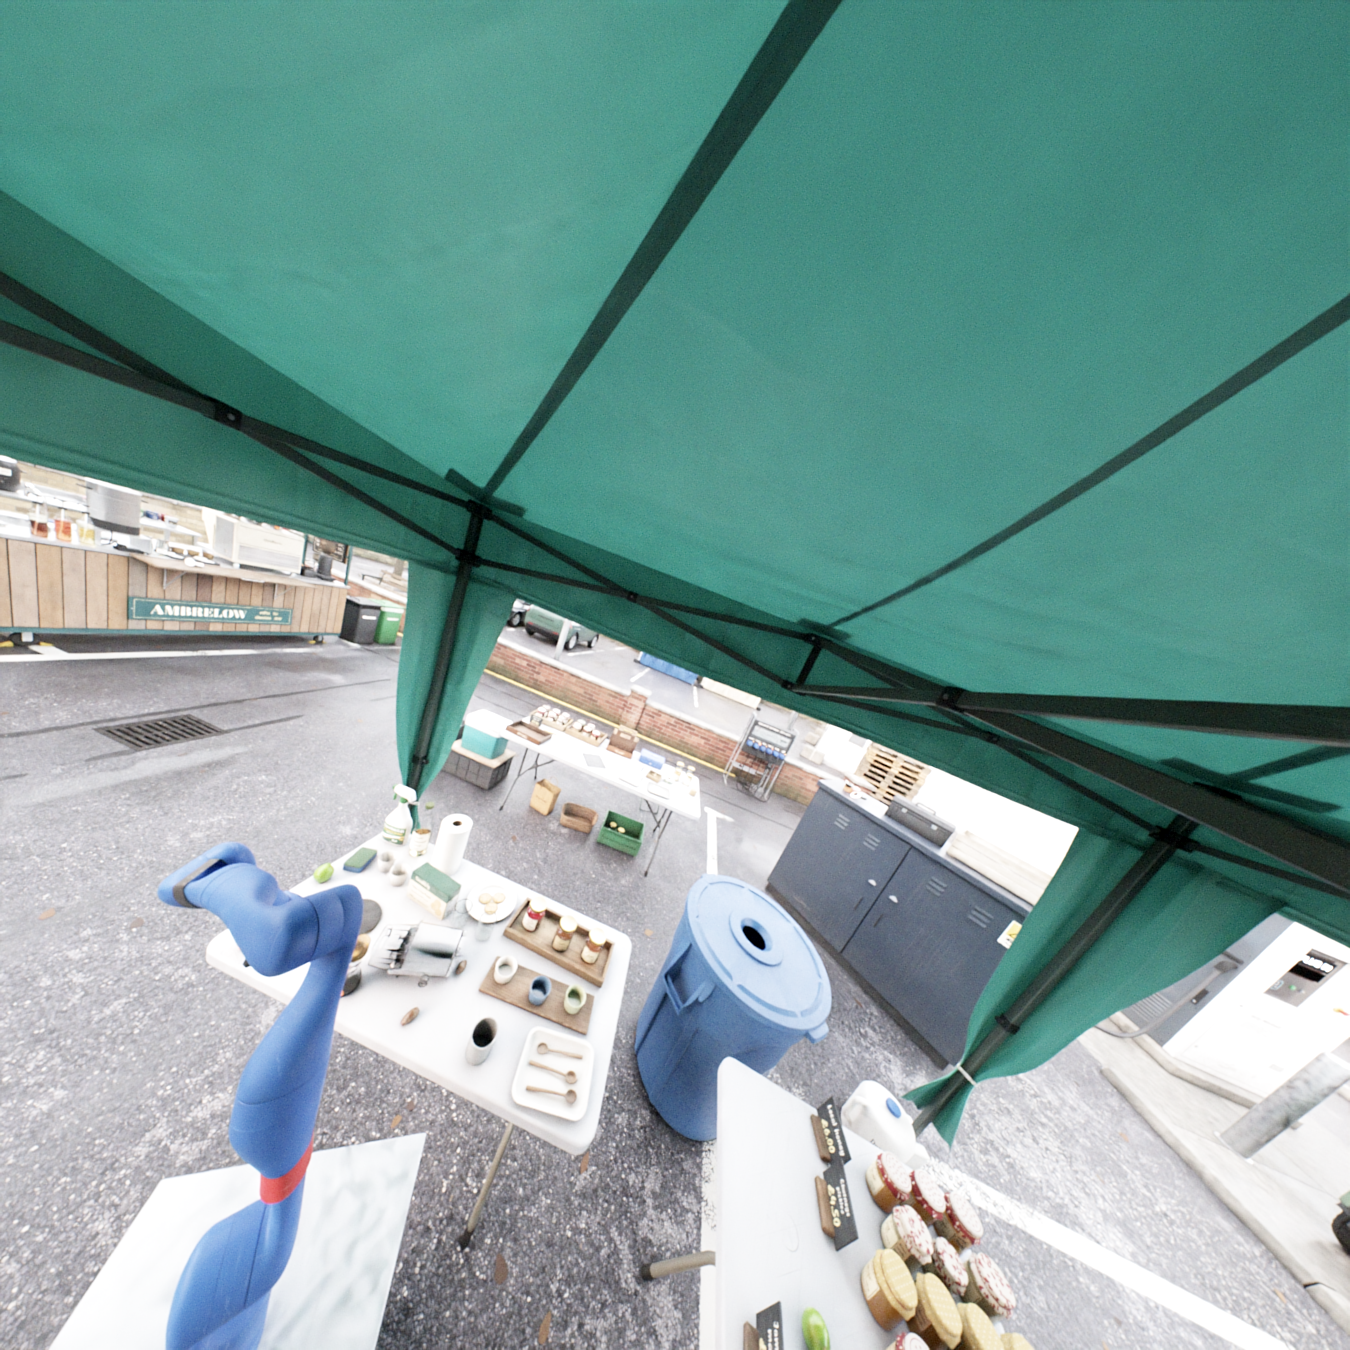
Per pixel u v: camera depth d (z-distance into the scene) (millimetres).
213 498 691
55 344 464
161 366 573
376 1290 570
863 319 433
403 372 661
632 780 2664
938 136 319
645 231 459
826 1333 669
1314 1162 2559
